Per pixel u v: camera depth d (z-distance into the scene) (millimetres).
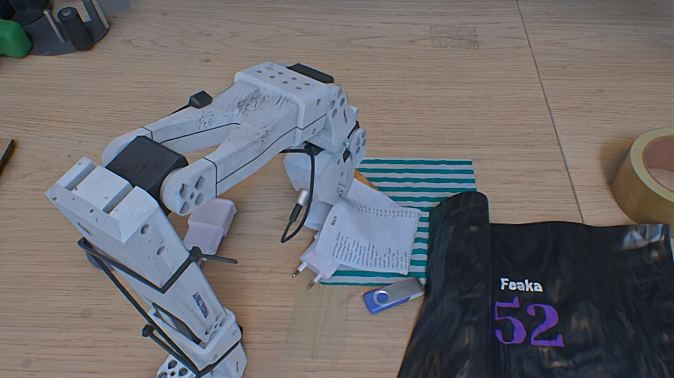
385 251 500
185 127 295
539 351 450
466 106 640
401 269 490
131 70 696
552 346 452
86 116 644
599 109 632
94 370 451
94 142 617
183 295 289
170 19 765
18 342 468
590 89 654
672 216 498
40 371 452
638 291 483
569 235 509
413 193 559
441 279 464
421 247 518
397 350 456
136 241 236
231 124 317
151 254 249
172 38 737
